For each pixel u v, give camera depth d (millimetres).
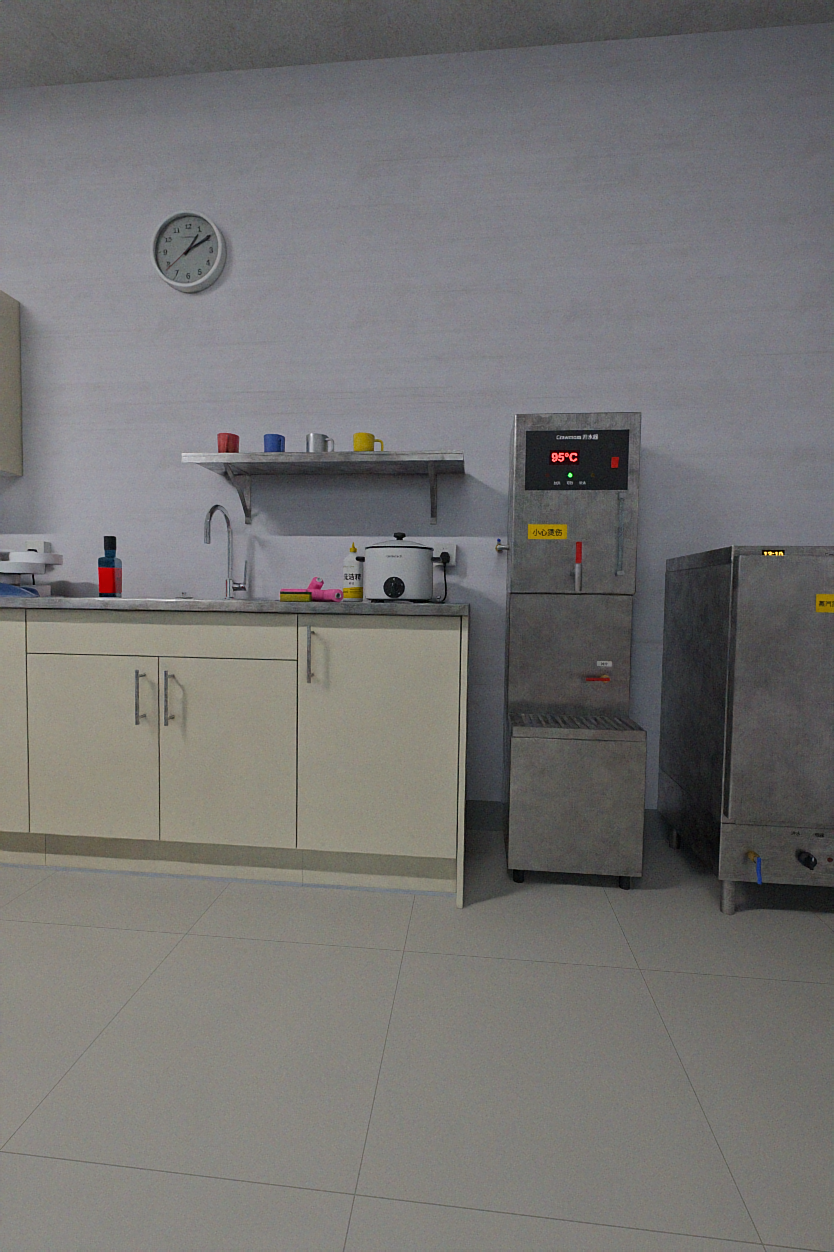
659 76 2039
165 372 2274
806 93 1994
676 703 1973
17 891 1719
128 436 2302
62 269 2297
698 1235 812
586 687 1935
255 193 2205
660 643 2131
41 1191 858
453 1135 958
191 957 1418
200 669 1706
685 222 2053
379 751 1662
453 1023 1211
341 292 2189
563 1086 1058
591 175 2078
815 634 1517
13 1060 1098
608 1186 878
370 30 2028
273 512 2256
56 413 2328
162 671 1718
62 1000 1262
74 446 2327
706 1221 831
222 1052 1125
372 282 2175
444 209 2136
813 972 1397
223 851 1795
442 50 2098
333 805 1684
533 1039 1170
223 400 2256
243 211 2213
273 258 2209
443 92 2117
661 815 2156
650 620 2130
